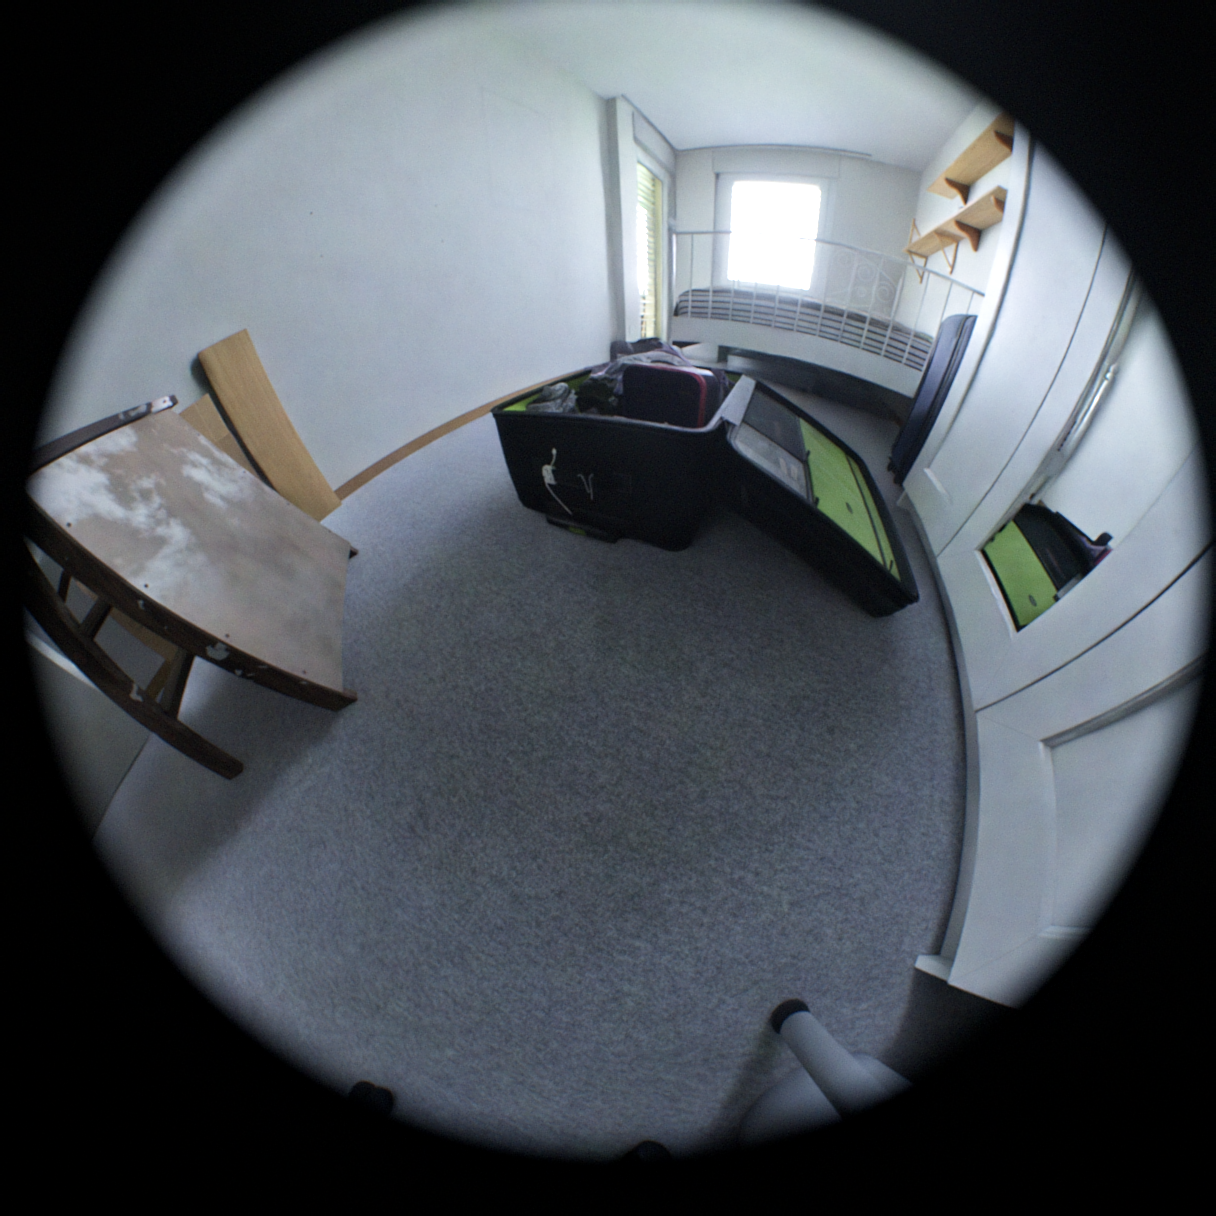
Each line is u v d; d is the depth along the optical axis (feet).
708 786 0.947
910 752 0.841
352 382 2.375
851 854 0.621
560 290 4.466
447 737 1.095
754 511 1.324
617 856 0.776
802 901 0.542
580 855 0.779
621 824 0.866
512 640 1.469
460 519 2.268
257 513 1.022
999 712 0.544
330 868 0.527
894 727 0.951
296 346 1.540
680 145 3.188
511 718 1.179
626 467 1.512
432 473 2.998
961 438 1.212
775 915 0.528
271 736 0.892
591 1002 0.333
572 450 1.602
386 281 1.996
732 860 0.723
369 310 2.055
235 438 1.346
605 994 0.361
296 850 0.515
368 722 1.093
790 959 0.374
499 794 0.938
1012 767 0.356
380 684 1.252
